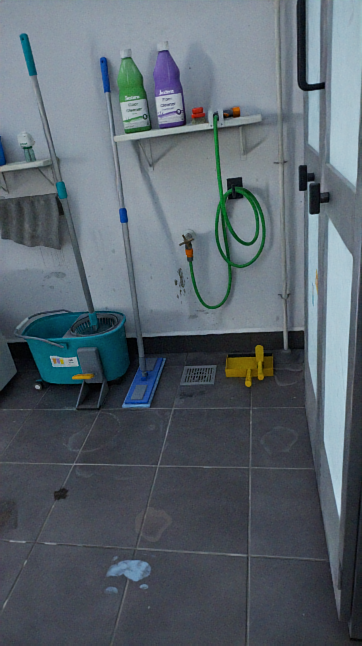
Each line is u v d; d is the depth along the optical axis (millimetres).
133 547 1173
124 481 1389
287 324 1918
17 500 1378
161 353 2084
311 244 1133
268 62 1476
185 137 1628
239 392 1725
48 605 1062
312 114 984
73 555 1176
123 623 1000
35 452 1571
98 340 1777
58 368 1867
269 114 1548
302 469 1334
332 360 860
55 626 1015
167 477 1379
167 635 965
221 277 1865
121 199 1661
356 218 543
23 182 1809
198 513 1242
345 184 604
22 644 989
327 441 997
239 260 1817
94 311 1841
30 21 1532
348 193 585
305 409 1580
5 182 1822
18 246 1951
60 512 1312
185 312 1971
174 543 1167
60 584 1106
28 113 1678
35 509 1336
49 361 1859
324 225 831
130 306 2002
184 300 1944
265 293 1866
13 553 1207
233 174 1662
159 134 1465
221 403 1678
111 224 1833
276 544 1124
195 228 1783
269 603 996
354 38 541
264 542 1134
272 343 1962
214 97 1551
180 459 1442
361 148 499
